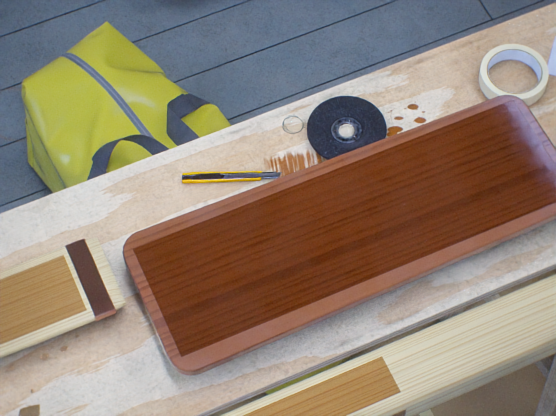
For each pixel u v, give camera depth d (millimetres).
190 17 3064
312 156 1928
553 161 1843
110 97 2550
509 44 1992
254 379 1759
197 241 1789
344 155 1853
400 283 1759
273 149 1935
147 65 2655
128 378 1762
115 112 2544
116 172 1920
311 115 1951
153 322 1733
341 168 1842
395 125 1952
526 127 1871
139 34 3042
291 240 1788
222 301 1744
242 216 1807
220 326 1727
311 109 1968
